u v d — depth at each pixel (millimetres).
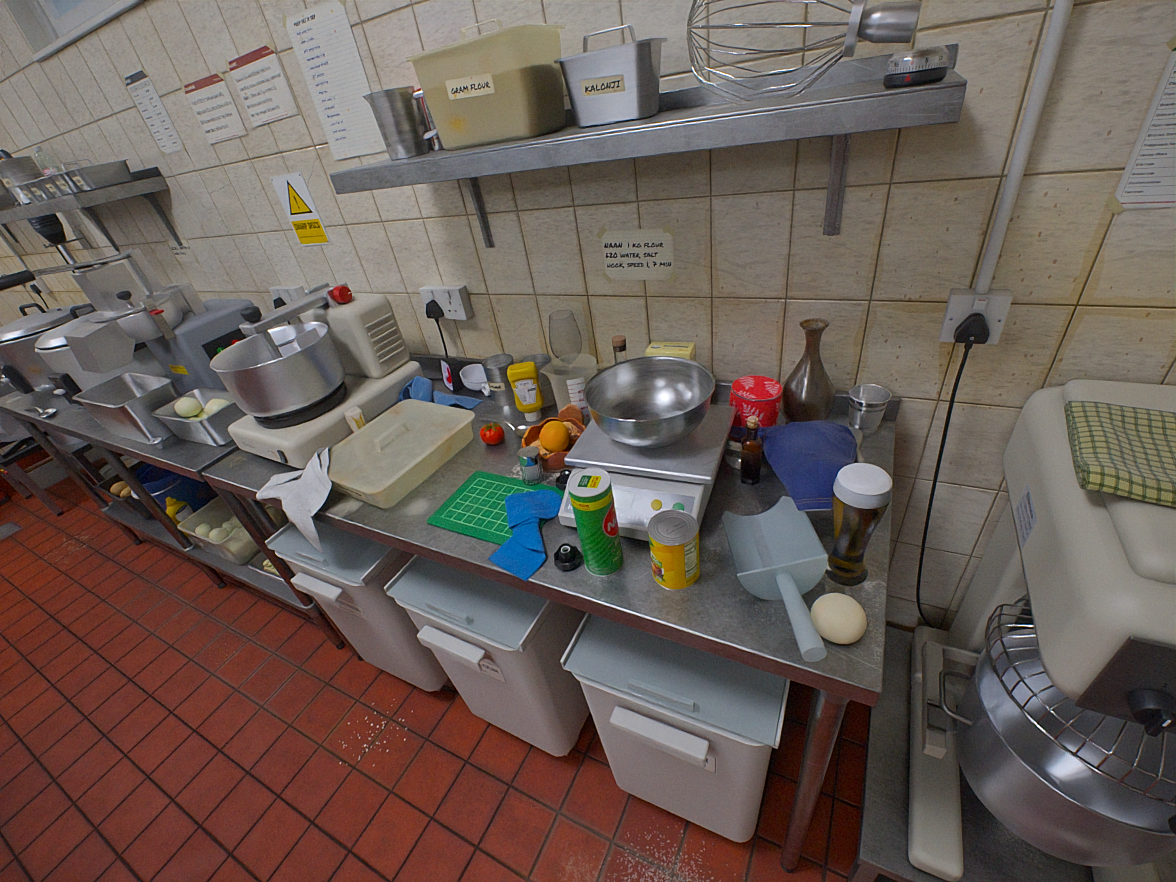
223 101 1391
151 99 1517
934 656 1044
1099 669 554
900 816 1019
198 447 1449
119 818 1507
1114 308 798
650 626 762
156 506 1990
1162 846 689
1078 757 651
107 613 2254
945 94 549
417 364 1459
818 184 885
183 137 1553
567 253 1189
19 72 1743
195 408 1487
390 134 985
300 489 1124
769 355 1110
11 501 3269
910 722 1140
